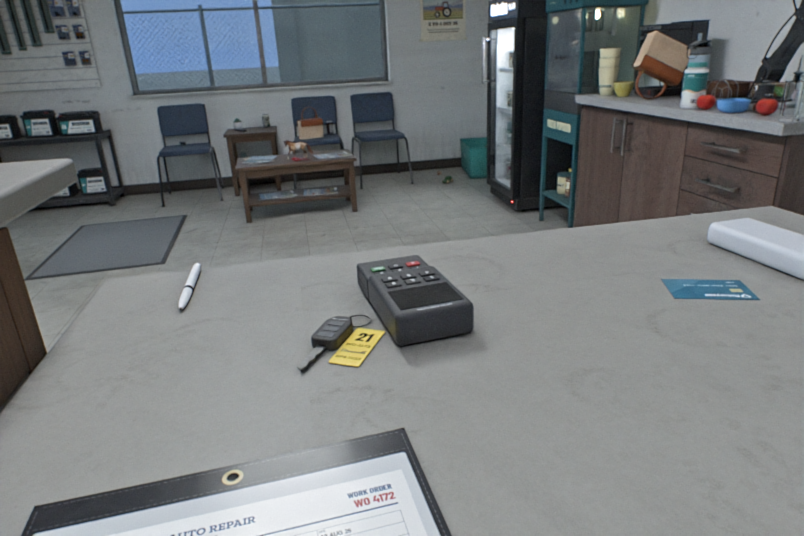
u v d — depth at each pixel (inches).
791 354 19.40
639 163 104.28
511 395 17.88
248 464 15.26
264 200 172.07
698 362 19.19
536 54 150.52
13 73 190.70
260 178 202.51
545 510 13.41
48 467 15.65
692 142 89.83
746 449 15.07
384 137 201.84
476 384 18.55
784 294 23.85
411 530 12.92
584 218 126.89
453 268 28.37
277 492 14.24
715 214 34.92
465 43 217.83
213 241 153.81
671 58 103.17
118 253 147.15
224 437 16.54
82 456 16.03
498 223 157.54
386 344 21.34
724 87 97.44
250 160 170.44
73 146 202.82
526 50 149.62
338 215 172.75
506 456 15.24
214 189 215.05
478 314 23.38
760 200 77.90
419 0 209.13
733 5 106.59
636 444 15.45
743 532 12.57
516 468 14.79
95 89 197.93
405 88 219.18
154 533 13.17
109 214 186.52
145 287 27.84
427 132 226.93
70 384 19.68
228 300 25.89
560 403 17.36
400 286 22.90
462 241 32.25
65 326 107.79
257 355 21.00
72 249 152.13
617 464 14.76
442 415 17.06
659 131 97.57
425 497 13.84
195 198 202.50
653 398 17.39
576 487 14.06
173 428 17.06
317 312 24.26
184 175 213.92
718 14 110.47
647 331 21.38
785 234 27.46
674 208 95.99
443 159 232.02
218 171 211.97
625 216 110.76
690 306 23.19
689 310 22.86
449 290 22.25
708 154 86.66
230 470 15.07
